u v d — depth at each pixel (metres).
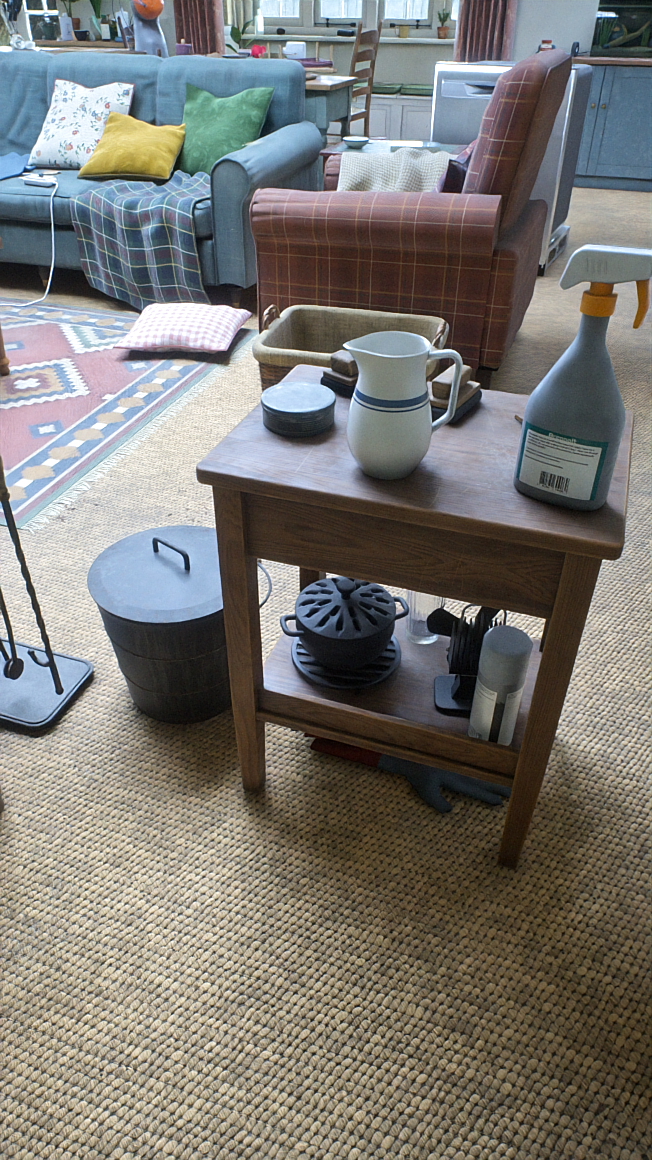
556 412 0.820
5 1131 0.926
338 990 1.060
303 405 1.002
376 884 1.187
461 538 0.904
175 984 1.065
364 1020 1.029
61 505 2.057
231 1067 0.983
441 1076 0.976
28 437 2.361
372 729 1.144
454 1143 0.919
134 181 3.294
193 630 1.281
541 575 0.897
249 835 1.254
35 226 3.293
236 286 3.175
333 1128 0.931
